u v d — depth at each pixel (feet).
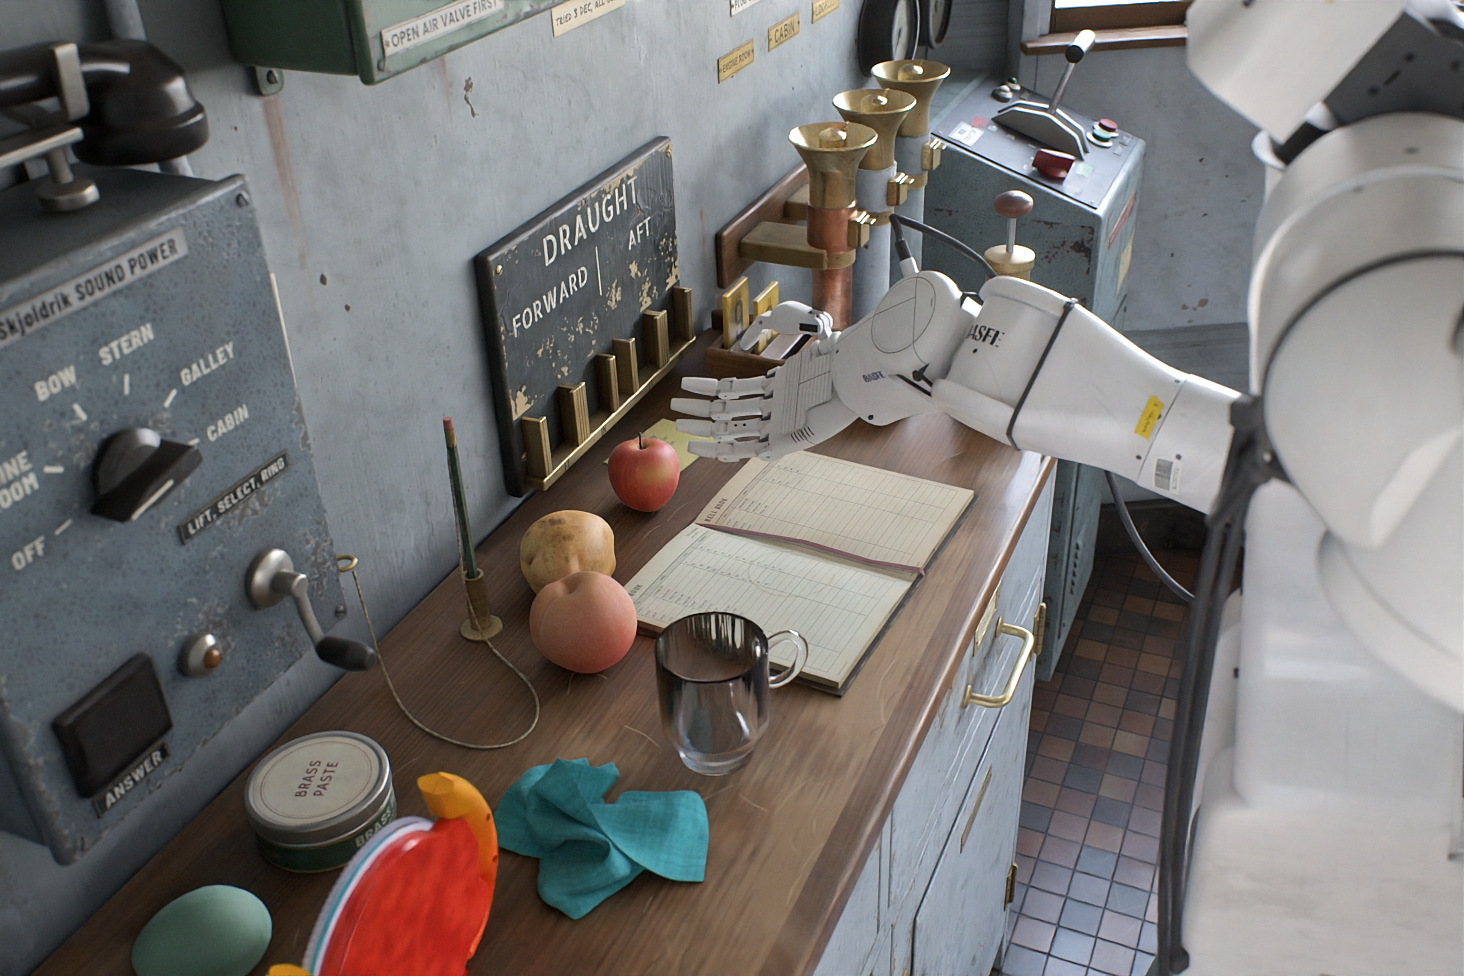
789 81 5.468
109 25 2.470
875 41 6.084
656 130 4.499
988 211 6.174
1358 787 2.107
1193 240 7.556
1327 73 1.682
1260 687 2.188
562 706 3.330
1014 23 6.942
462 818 2.488
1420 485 1.262
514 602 3.701
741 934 2.725
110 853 2.864
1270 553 2.075
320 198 3.071
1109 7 6.968
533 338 3.934
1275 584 2.114
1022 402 2.900
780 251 5.157
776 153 5.487
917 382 3.212
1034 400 2.900
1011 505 4.027
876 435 4.407
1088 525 7.364
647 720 3.276
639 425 4.517
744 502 4.033
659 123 4.509
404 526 3.614
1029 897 6.507
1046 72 6.962
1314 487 1.367
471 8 2.850
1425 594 1.265
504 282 3.737
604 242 4.212
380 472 3.472
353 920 2.191
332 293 3.171
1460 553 1.231
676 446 4.381
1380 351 1.296
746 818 2.993
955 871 4.379
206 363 2.313
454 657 3.507
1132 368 2.875
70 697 2.181
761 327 3.623
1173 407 2.820
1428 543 1.255
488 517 3.995
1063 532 6.862
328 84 3.025
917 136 5.716
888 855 3.447
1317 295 1.397
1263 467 1.508
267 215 2.929
